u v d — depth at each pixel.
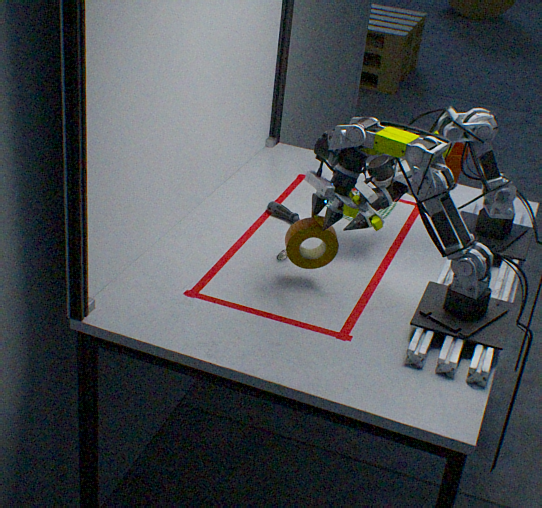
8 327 1.781
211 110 2.327
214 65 2.267
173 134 2.134
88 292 1.920
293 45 3.194
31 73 1.634
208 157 2.393
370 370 1.805
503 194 2.223
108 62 1.747
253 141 2.719
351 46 4.087
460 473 1.680
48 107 1.719
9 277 1.737
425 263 2.239
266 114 2.772
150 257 2.130
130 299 1.955
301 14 3.194
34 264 1.817
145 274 2.057
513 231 2.331
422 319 1.914
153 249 2.166
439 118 2.199
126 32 1.785
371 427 1.720
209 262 2.136
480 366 1.799
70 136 1.660
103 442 2.409
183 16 2.018
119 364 2.380
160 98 2.014
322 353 1.842
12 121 1.614
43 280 1.870
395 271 2.187
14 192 1.679
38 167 1.739
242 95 2.521
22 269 1.777
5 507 1.960
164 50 1.970
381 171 2.188
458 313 1.918
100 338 1.873
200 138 2.304
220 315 1.933
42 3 1.612
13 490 1.976
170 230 2.264
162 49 1.959
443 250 1.879
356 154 1.942
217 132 2.409
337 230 2.356
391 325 1.964
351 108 4.429
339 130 1.924
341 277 2.134
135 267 2.081
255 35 2.497
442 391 1.765
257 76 2.601
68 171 1.697
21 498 2.023
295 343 1.865
